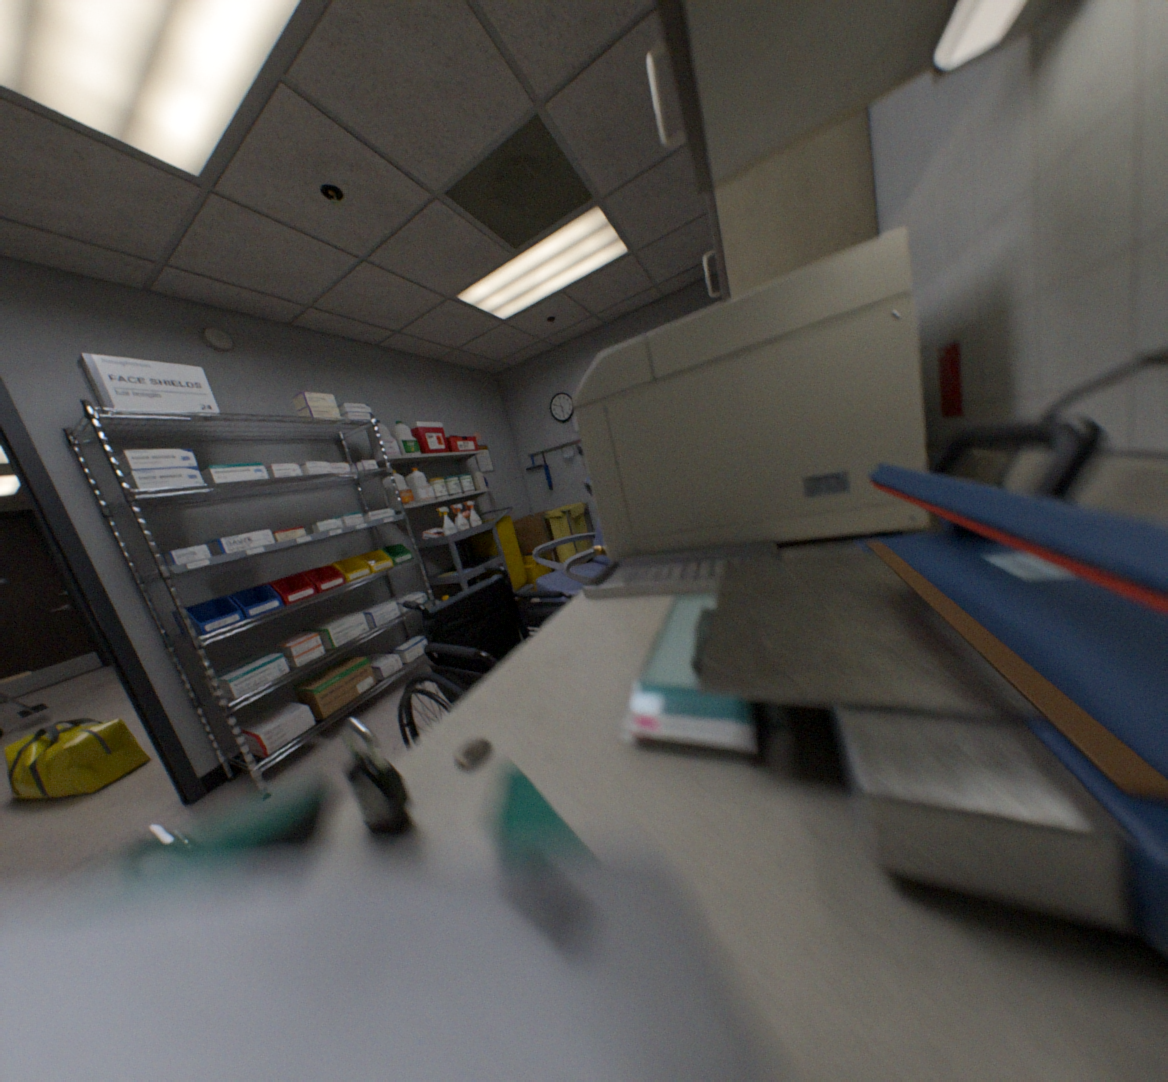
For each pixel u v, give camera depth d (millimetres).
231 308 2018
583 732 276
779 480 551
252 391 2084
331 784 105
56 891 1351
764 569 381
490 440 3912
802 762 209
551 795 227
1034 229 365
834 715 196
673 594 504
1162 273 263
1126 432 306
